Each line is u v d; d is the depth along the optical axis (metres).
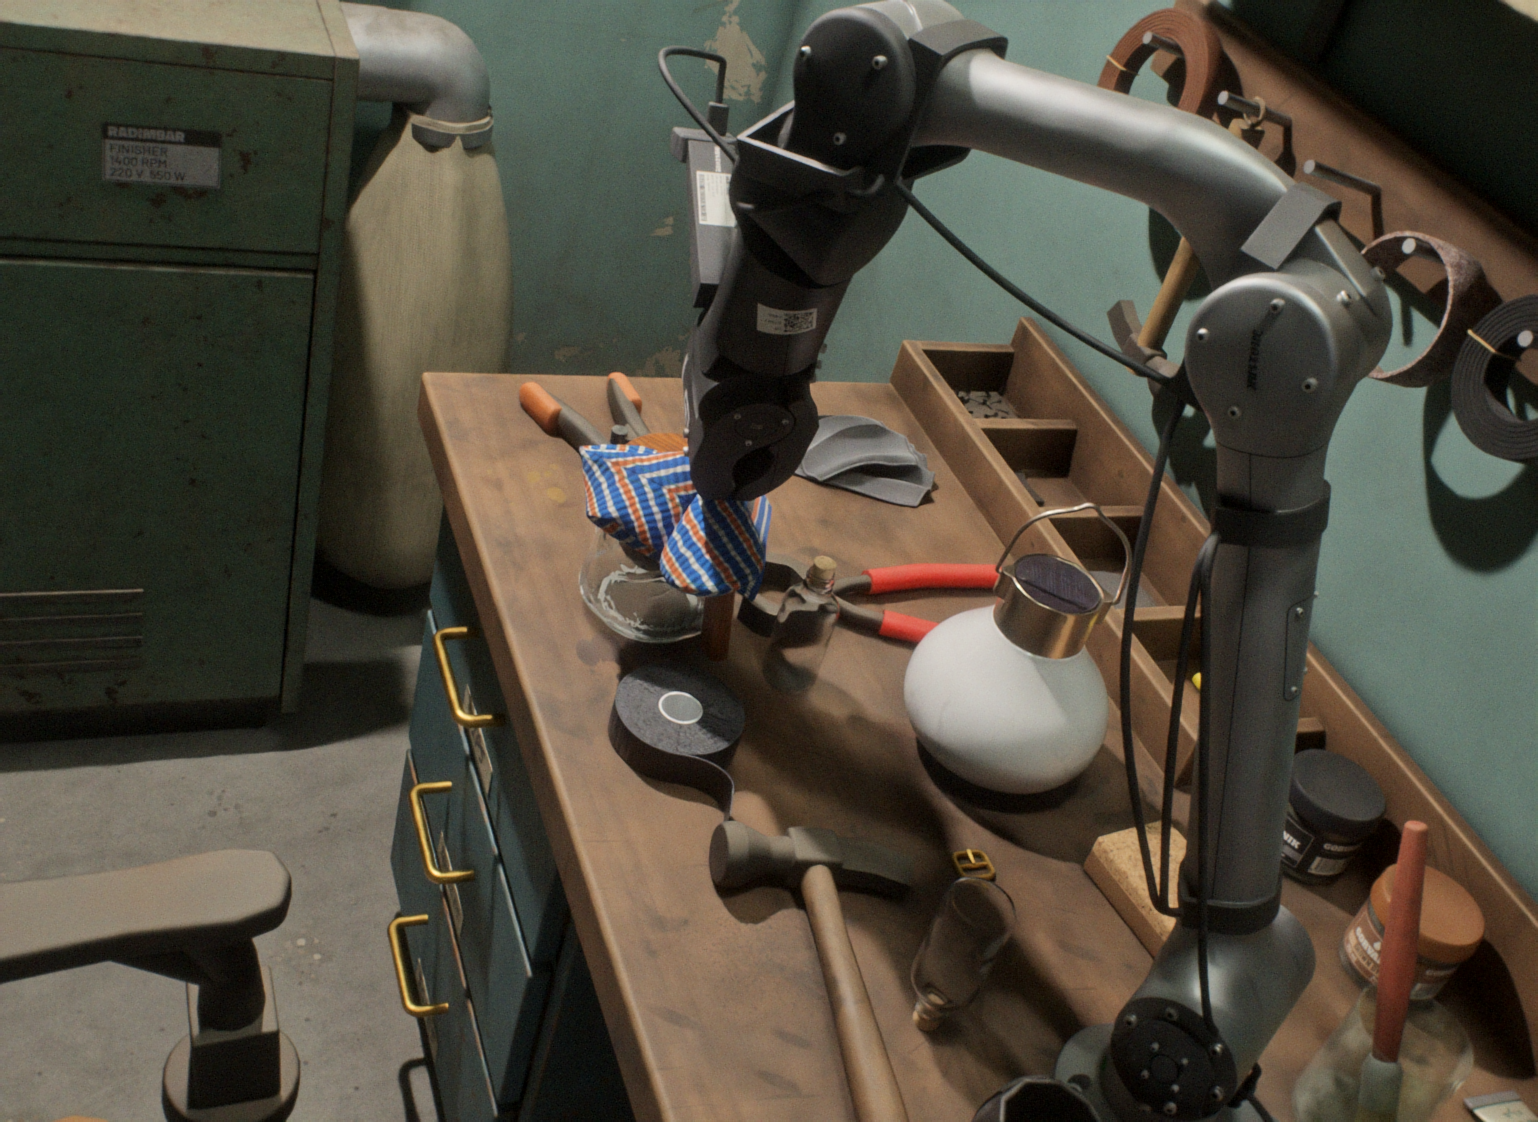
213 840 1.628
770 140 0.763
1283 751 0.728
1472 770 1.028
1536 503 0.979
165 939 0.701
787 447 0.914
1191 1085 0.762
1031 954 0.944
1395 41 1.072
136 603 1.553
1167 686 1.114
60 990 1.452
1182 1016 0.762
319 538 1.825
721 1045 0.838
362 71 1.516
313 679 1.845
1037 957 0.943
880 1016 0.879
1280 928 0.815
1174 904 0.966
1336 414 0.652
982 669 1.004
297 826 1.670
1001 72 0.695
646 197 2.018
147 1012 1.457
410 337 1.658
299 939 1.560
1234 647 0.708
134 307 1.358
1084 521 1.273
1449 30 1.030
